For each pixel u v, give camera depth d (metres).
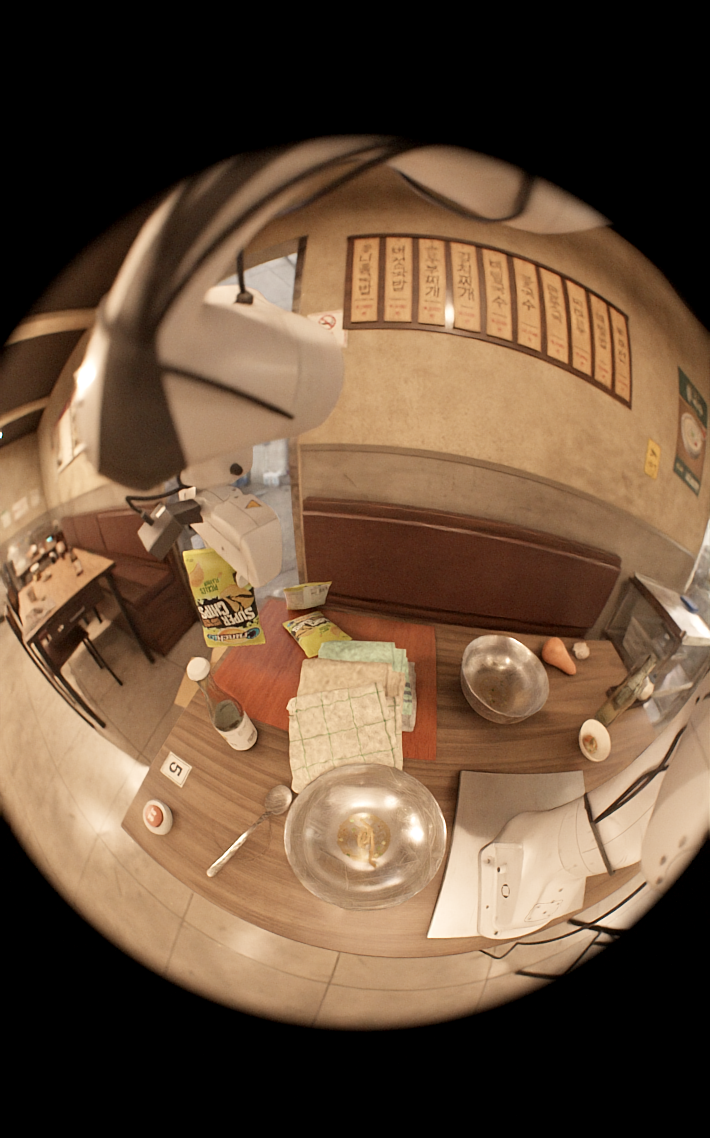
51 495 1.532
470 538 0.813
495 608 0.930
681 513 0.454
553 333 0.391
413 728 0.391
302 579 1.175
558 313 0.328
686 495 0.393
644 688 0.309
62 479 1.273
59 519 1.725
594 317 0.252
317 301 0.528
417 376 0.647
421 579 0.939
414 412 0.717
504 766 0.312
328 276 0.457
